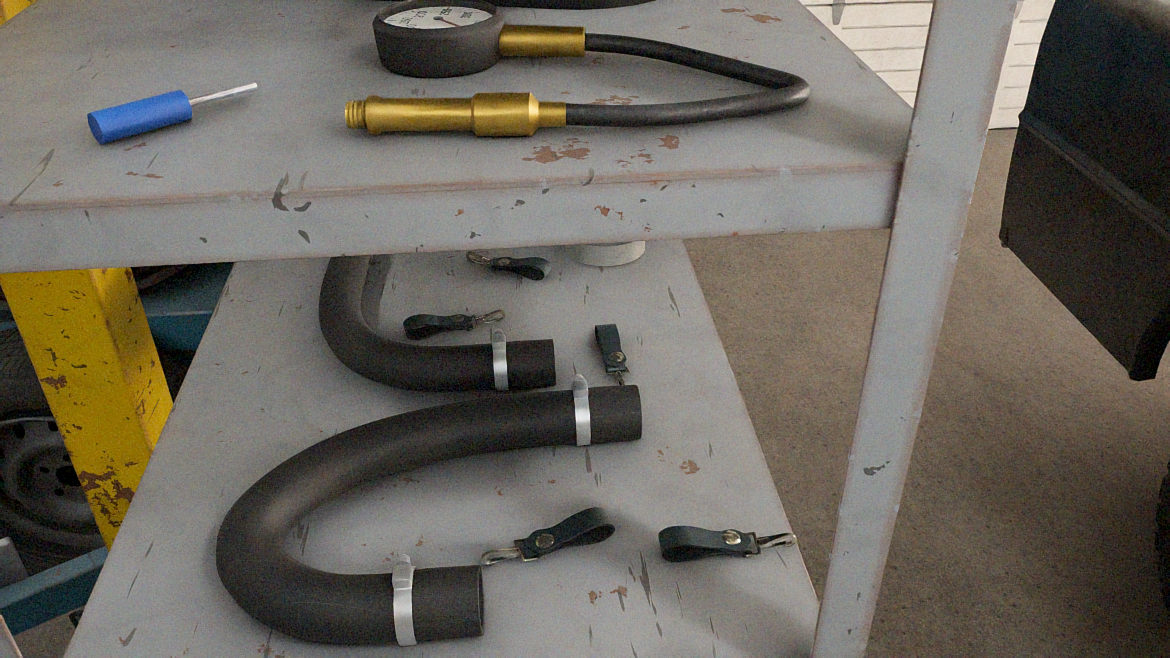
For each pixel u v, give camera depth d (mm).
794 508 2465
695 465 837
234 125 483
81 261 428
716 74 543
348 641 663
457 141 463
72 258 427
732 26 621
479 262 1136
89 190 420
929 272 468
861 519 559
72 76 549
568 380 942
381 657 672
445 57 531
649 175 430
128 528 779
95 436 1160
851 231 3737
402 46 531
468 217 433
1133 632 2131
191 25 633
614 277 1109
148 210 417
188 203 417
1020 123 2398
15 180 430
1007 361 3000
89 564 1777
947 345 3077
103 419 1147
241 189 420
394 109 457
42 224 417
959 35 403
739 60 528
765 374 2954
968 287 3377
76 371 1107
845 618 607
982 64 411
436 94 519
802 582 725
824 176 438
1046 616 2170
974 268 3488
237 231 427
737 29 616
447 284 1099
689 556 744
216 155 452
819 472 2579
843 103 502
